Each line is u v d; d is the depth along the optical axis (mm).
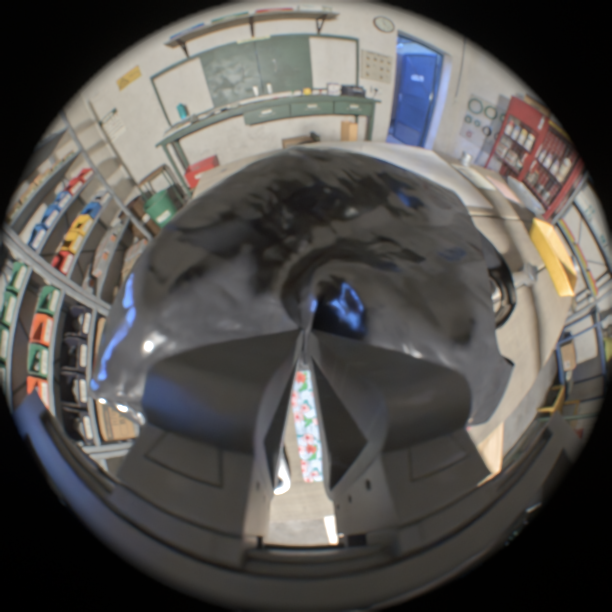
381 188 102
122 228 945
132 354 61
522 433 486
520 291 149
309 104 969
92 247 824
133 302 64
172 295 70
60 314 462
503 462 423
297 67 693
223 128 1233
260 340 53
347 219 112
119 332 60
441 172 266
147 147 984
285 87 921
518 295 147
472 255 76
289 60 597
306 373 142
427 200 97
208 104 887
